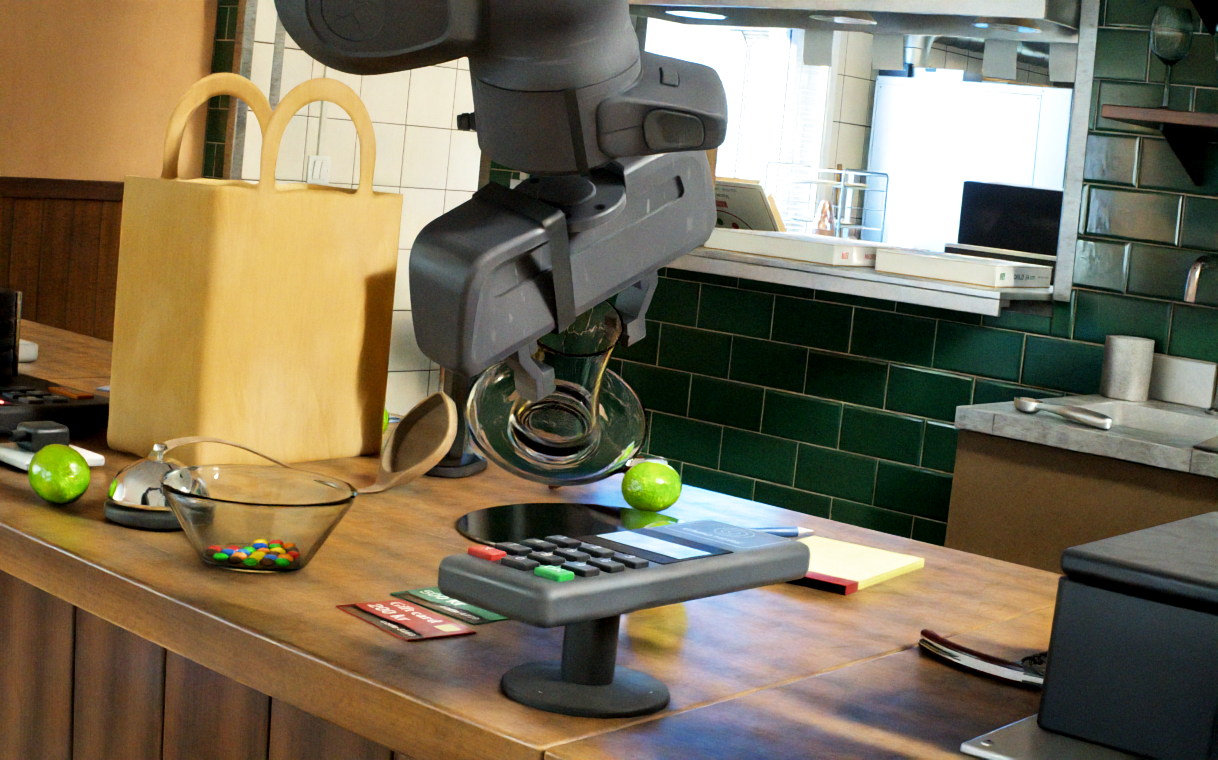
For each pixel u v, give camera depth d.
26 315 4.722
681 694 1.063
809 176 7.311
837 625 1.263
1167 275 3.172
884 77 7.424
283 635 1.103
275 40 5.037
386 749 1.103
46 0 4.612
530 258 0.937
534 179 0.981
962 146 7.189
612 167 0.977
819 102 7.319
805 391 3.721
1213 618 0.948
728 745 0.974
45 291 4.757
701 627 1.225
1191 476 2.543
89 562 1.236
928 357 3.520
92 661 1.329
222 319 1.580
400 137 5.640
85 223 4.821
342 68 0.887
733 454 3.848
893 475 3.581
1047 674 1.020
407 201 5.705
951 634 1.265
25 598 1.394
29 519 1.335
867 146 7.600
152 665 1.273
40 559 1.281
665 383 3.968
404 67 0.883
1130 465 2.610
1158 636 0.971
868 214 7.503
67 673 1.355
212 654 1.139
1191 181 3.133
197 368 1.578
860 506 3.636
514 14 0.861
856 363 3.634
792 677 1.121
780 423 3.764
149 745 1.281
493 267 0.904
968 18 3.737
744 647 1.183
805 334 3.716
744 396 3.825
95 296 4.885
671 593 1.025
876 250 3.603
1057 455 2.692
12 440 1.525
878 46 3.912
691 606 1.282
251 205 1.590
